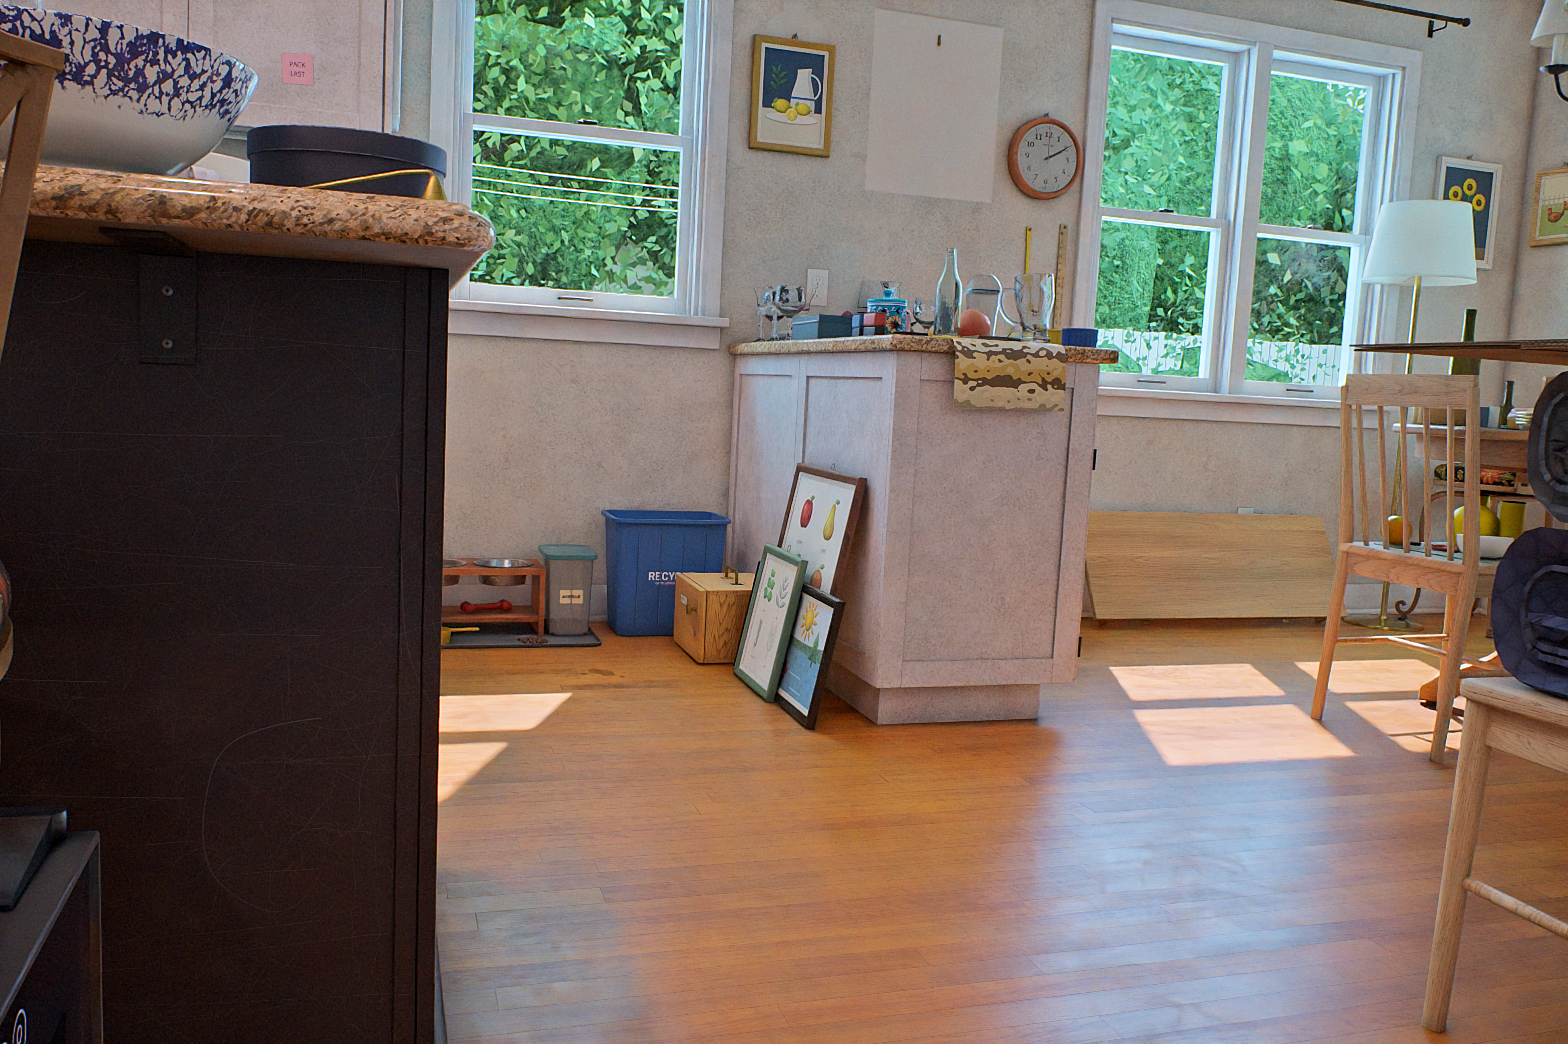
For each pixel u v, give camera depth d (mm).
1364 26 4577
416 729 1307
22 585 1181
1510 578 1522
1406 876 2097
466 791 2285
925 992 1608
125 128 1035
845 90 4002
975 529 2862
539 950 1669
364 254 1142
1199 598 4384
